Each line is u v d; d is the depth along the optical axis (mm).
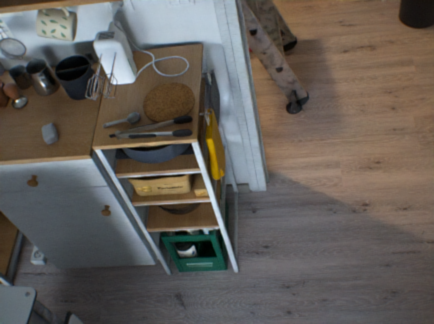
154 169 1617
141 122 1538
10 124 1673
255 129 2038
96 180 1680
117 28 1569
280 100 2683
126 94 1611
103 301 2222
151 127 1507
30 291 1317
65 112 1665
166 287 2212
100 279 2281
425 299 2021
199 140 1653
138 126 1531
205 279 2204
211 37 1687
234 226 2271
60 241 2037
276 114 2636
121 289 2240
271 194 2383
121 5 1593
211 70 1736
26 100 1710
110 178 1725
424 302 2015
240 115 1974
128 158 1619
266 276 2170
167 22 1644
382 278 2090
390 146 2426
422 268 2088
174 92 1570
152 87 1610
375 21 2888
